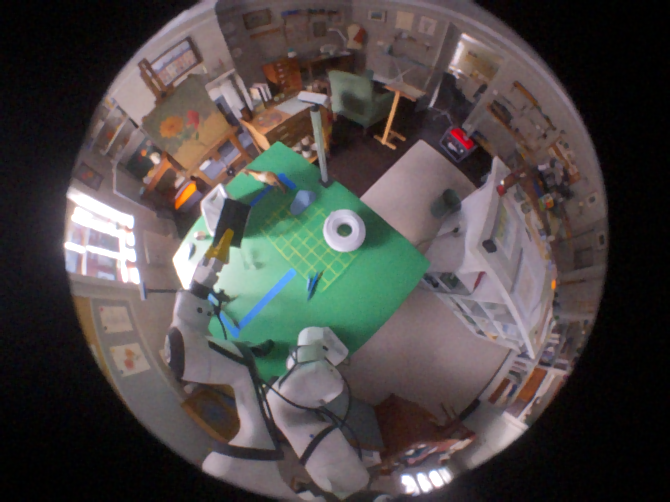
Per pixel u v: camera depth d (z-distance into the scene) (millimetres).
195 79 319
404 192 1572
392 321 1256
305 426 132
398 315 1268
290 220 673
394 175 1627
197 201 1627
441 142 1817
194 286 213
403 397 988
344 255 632
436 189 1586
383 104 1357
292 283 610
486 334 868
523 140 892
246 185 732
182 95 336
